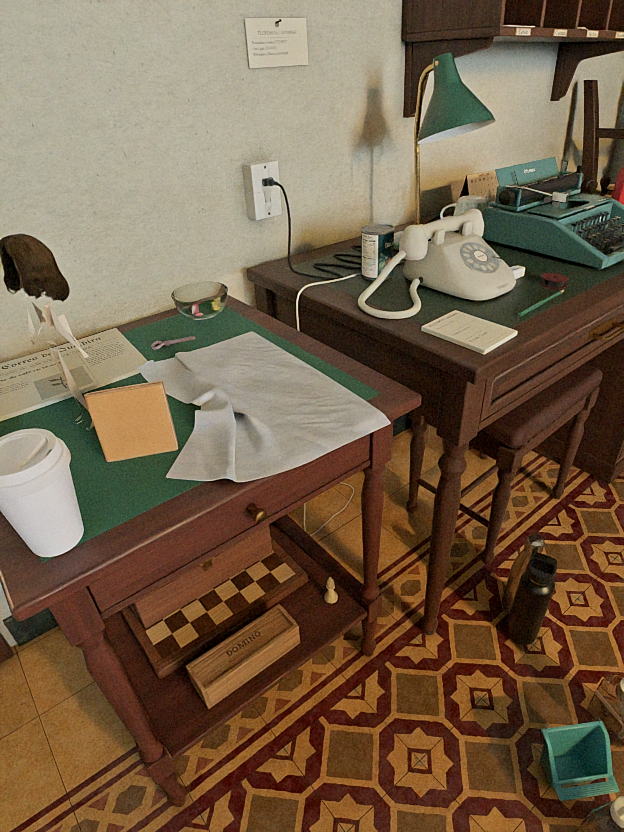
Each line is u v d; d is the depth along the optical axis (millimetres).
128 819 951
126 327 1056
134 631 1039
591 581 1341
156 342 979
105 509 620
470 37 1075
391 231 1033
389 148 1333
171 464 685
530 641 1192
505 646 1207
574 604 1288
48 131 861
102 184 952
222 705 932
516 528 1507
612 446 1581
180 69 947
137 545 574
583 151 1739
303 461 680
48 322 664
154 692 956
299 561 1198
